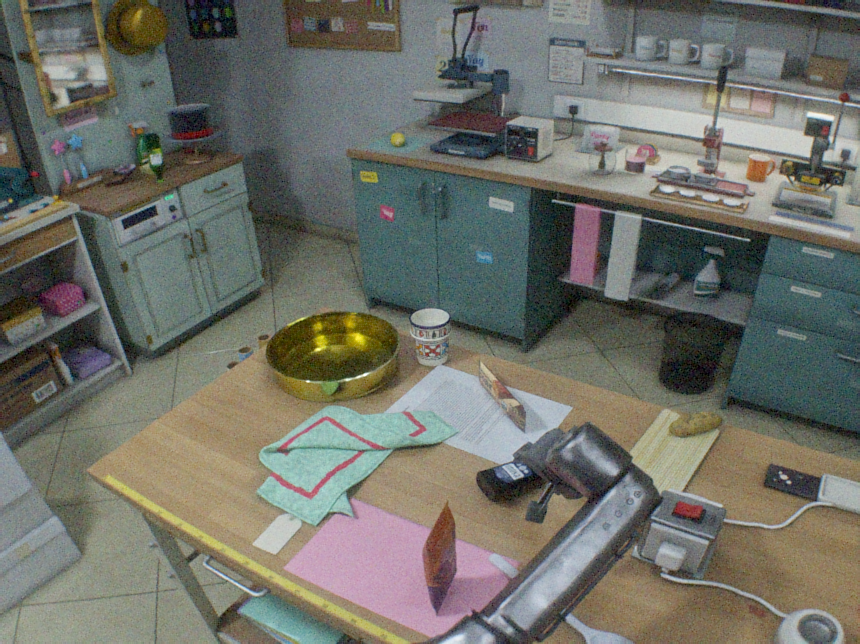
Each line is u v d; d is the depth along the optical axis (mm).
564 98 2796
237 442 1209
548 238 2751
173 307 2865
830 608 859
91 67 2434
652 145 2522
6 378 2322
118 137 2757
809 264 2066
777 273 2141
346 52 3247
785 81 2155
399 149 2724
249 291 3264
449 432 1223
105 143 2710
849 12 1885
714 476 1110
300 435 1185
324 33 3235
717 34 2360
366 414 1278
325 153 3690
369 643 984
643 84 2623
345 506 1051
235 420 1264
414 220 2812
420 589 930
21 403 2408
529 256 2639
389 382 1365
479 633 645
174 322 2895
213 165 2815
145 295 2712
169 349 3000
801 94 2132
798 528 996
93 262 2692
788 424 2471
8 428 2368
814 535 981
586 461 739
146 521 1215
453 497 1089
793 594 887
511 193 2504
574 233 2509
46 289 2701
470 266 2797
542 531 1022
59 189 2578
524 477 1071
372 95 3318
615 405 1287
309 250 3871
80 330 2849
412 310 3213
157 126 2918
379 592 926
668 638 842
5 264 2158
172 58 3881
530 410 1279
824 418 2330
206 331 3130
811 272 2076
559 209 2761
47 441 2437
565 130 2893
